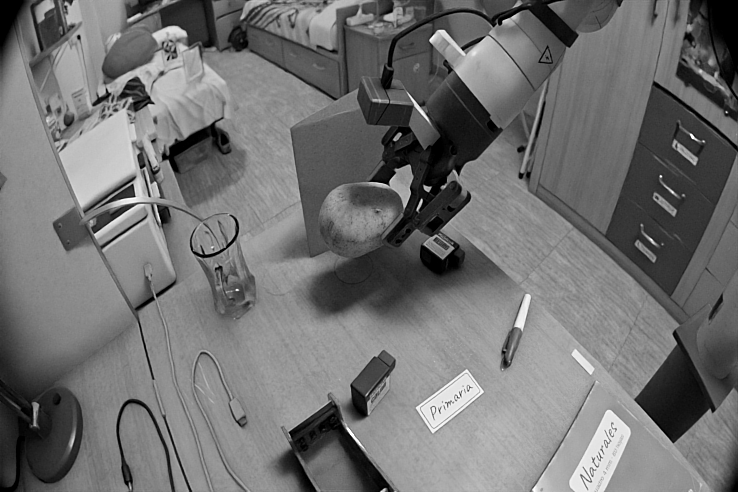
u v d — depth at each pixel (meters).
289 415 0.389
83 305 0.396
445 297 0.479
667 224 1.178
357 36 2.048
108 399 0.392
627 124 1.189
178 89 1.882
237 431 0.377
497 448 0.353
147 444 0.360
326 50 2.348
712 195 0.930
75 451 0.335
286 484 0.341
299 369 0.424
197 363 0.430
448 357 0.425
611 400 0.357
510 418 0.372
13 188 0.262
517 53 0.294
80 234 0.354
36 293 0.334
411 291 0.488
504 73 0.304
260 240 0.560
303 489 0.338
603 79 1.199
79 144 0.616
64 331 0.387
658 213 1.204
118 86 1.847
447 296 0.480
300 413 0.391
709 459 0.851
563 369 0.401
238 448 0.364
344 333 0.453
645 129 1.120
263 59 3.317
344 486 0.334
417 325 0.455
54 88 1.197
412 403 0.393
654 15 0.854
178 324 0.468
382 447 0.364
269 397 0.403
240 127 2.410
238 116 2.526
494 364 0.415
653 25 0.886
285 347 0.443
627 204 1.337
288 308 0.479
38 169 0.279
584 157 1.453
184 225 0.676
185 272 0.598
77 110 1.000
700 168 0.947
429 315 0.463
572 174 1.550
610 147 1.309
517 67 0.299
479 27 2.239
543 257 1.549
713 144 0.856
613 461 0.312
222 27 3.546
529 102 2.196
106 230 0.447
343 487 0.333
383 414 0.387
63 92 1.374
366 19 2.101
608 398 0.360
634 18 0.944
